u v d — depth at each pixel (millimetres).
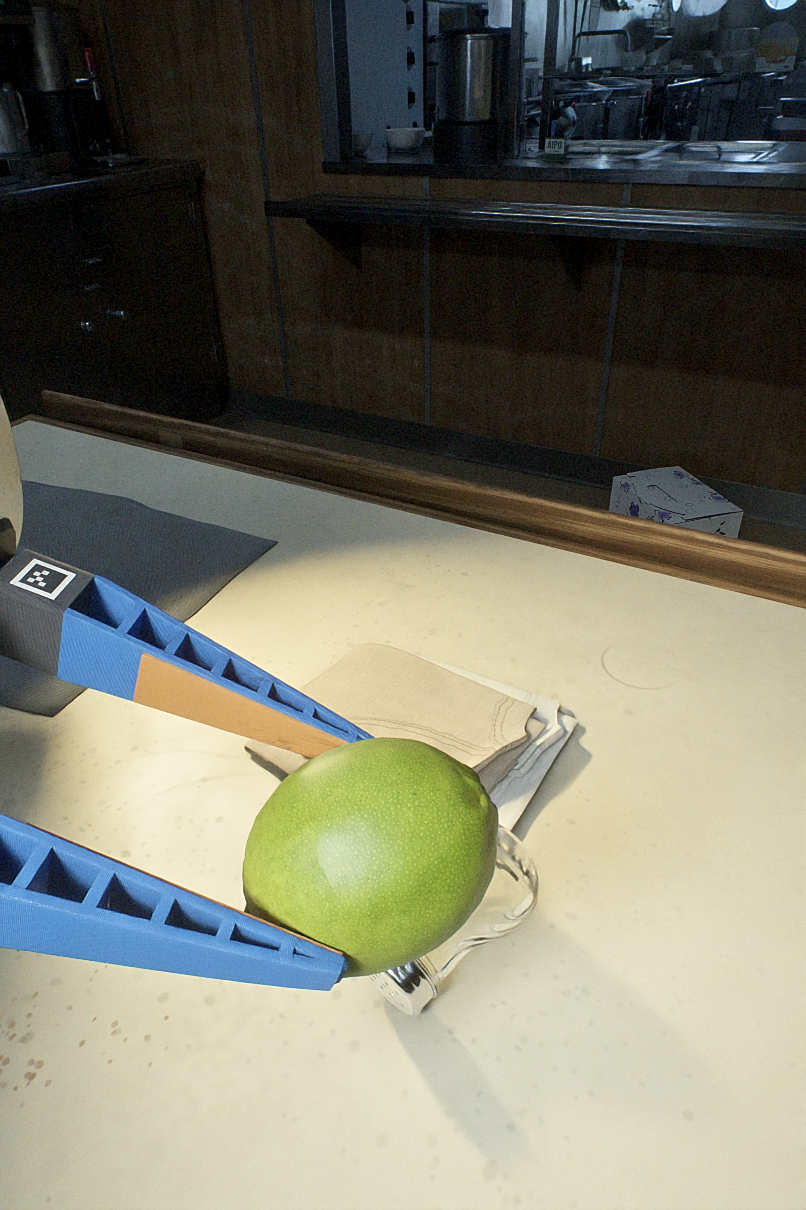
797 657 642
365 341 2747
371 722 570
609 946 440
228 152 2651
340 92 2445
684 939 442
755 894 464
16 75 2501
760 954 433
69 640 226
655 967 429
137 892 176
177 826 520
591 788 535
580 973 428
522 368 2504
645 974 426
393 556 793
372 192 2465
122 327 2623
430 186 2364
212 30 2466
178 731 595
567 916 456
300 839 185
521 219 1971
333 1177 354
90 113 2591
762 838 497
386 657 627
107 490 940
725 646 656
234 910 180
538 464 2644
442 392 2693
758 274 2047
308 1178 354
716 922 450
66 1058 400
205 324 2941
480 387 2611
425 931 185
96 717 610
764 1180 347
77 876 177
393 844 181
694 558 752
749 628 676
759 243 1740
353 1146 363
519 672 638
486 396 2617
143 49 2620
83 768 566
